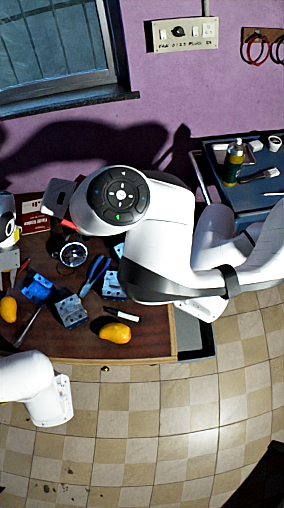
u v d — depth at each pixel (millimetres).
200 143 956
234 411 673
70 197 406
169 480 499
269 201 681
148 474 565
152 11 710
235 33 696
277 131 934
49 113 1046
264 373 747
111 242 1050
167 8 693
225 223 565
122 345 734
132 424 808
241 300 1083
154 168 1194
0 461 741
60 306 851
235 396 732
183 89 892
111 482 575
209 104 915
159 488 475
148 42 789
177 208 297
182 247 290
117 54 928
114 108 995
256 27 651
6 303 895
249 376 776
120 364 687
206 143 951
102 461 685
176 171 1191
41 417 556
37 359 466
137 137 1080
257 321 964
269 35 648
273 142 802
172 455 615
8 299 909
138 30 764
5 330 870
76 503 495
